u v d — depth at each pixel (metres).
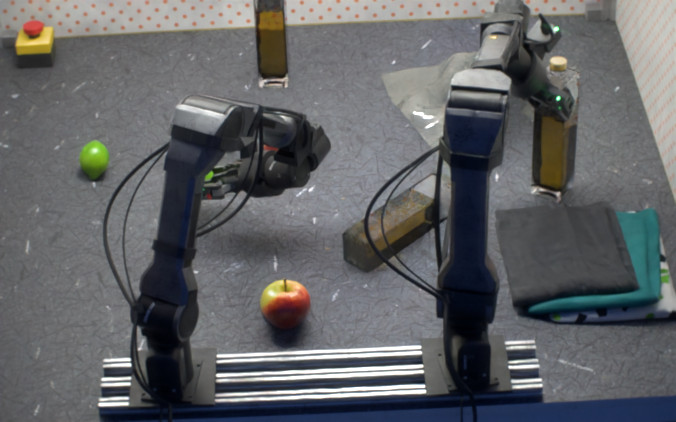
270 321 2.574
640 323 2.581
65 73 3.241
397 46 3.276
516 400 2.452
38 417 2.455
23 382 2.519
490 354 2.408
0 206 2.891
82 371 2.536
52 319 2.638
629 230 2.737
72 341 2.593
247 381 2.478
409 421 2.473
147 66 3.249
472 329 2.408
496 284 2.385
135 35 3.349
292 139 2.594
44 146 3.037
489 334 2.574
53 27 3.339
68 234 2.818
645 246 2.696
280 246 2.771
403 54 3.251
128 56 3.283
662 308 2.578
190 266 2.389
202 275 2.716
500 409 2.451
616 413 2.478
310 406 2.452
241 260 2.745
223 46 3.300
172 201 2.351
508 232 2.760
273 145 2.594
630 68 3.186
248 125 2.412
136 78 3.215
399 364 2.524
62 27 3.340
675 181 2.823
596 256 2.677
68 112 3.127
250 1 3.320
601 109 3.073
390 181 2.335
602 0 3.306
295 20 3.349
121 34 3.355
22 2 3.302
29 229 2.833
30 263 2.757
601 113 3.062
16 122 3.106
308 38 3.312
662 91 2.896
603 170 2.915
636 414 2.481
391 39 3.299
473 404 2.396
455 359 2.419
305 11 3.337
